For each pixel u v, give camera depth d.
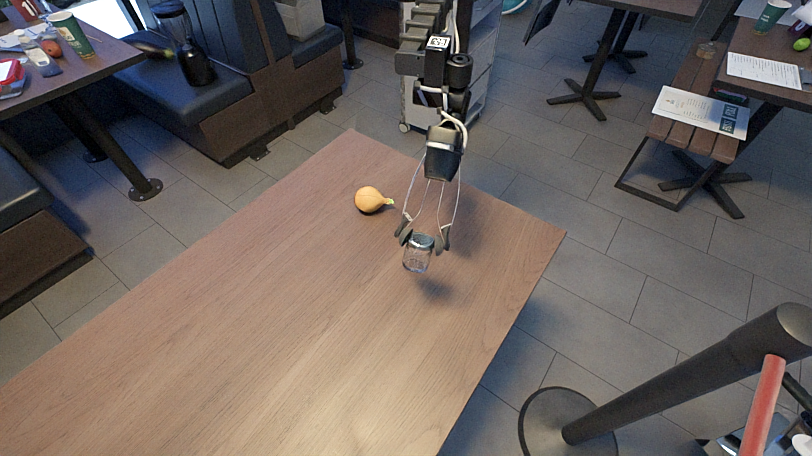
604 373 1.438
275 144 2.362
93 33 1.691
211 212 1.997
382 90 2.753
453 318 0.783
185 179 2.165
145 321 0.787
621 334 1.537
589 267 1.747
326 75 2.475
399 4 1.804
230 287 0.838
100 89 2.412
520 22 3.477
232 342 0.756
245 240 0.922
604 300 1.637
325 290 0.830
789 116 2.487
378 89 2.762
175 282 0.848
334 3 3.212
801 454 0.882
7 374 1.463
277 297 0.820
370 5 2.994
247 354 0.740
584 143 2.332
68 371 0.722
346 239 0.921
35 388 0.703
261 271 0.864
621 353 1.487
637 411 0.857
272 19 1.970
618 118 2.496
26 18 1.773
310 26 2.255
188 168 2.226
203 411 0.674
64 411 0.677
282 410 0.673
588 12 3.604
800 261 1.754
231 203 2.038
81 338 0.765
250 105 2.105
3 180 1.508
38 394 0.696
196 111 1.866
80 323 1.597
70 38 1.463
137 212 2.004
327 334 0.764
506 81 2.813
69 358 0.739
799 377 1.420
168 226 1.938
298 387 0.698
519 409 1.360
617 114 2.525
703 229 1.884
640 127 2.430
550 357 1.480
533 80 2.818
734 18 3.012
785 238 1.841
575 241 1.845
